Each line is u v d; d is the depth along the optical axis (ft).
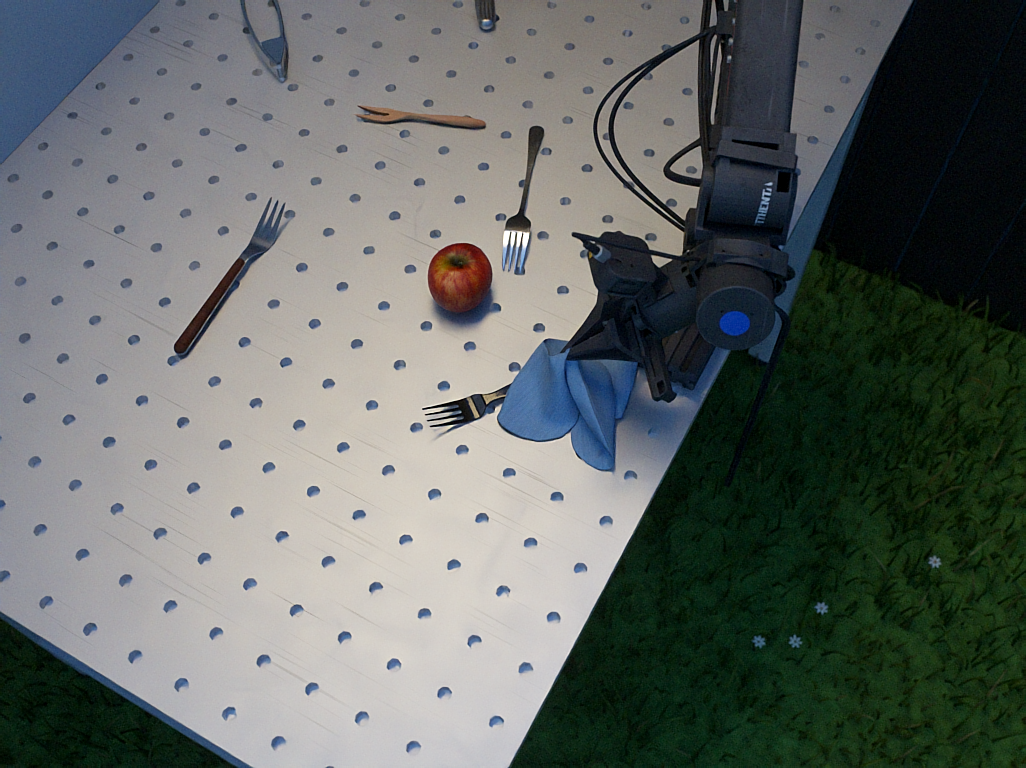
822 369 6.782
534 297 3.765
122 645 3.212
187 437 3.534
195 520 3.396
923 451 6.597
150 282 3.824
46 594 3.290
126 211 3.974
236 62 4.316
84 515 3.410
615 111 3.416
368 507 3.408
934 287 7.038
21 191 4.028
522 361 3.646
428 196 3.981
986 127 5.845
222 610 3.258
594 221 3.914
